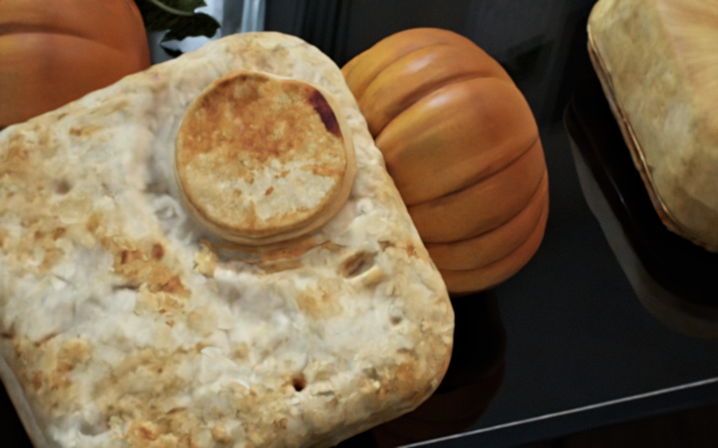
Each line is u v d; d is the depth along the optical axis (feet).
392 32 1.973
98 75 1.607
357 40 1.958
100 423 1.446
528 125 1.609
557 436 1.483
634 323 1.738
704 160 1.742
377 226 1.518
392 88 1.580
